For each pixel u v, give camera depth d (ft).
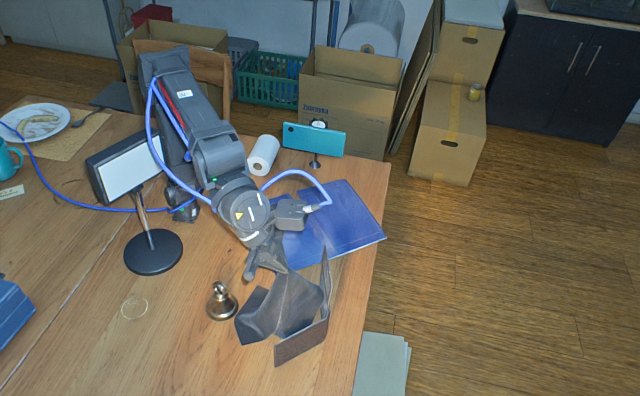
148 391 2.584
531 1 7.974
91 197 3.702
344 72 8.156
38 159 4.010
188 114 2.283
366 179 4.077
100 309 2.952
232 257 3.338
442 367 5.364
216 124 2.252
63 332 2.816
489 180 7.986
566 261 6.703
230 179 2.195
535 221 7.292
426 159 7.631
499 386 5.231
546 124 8.878
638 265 6.730
